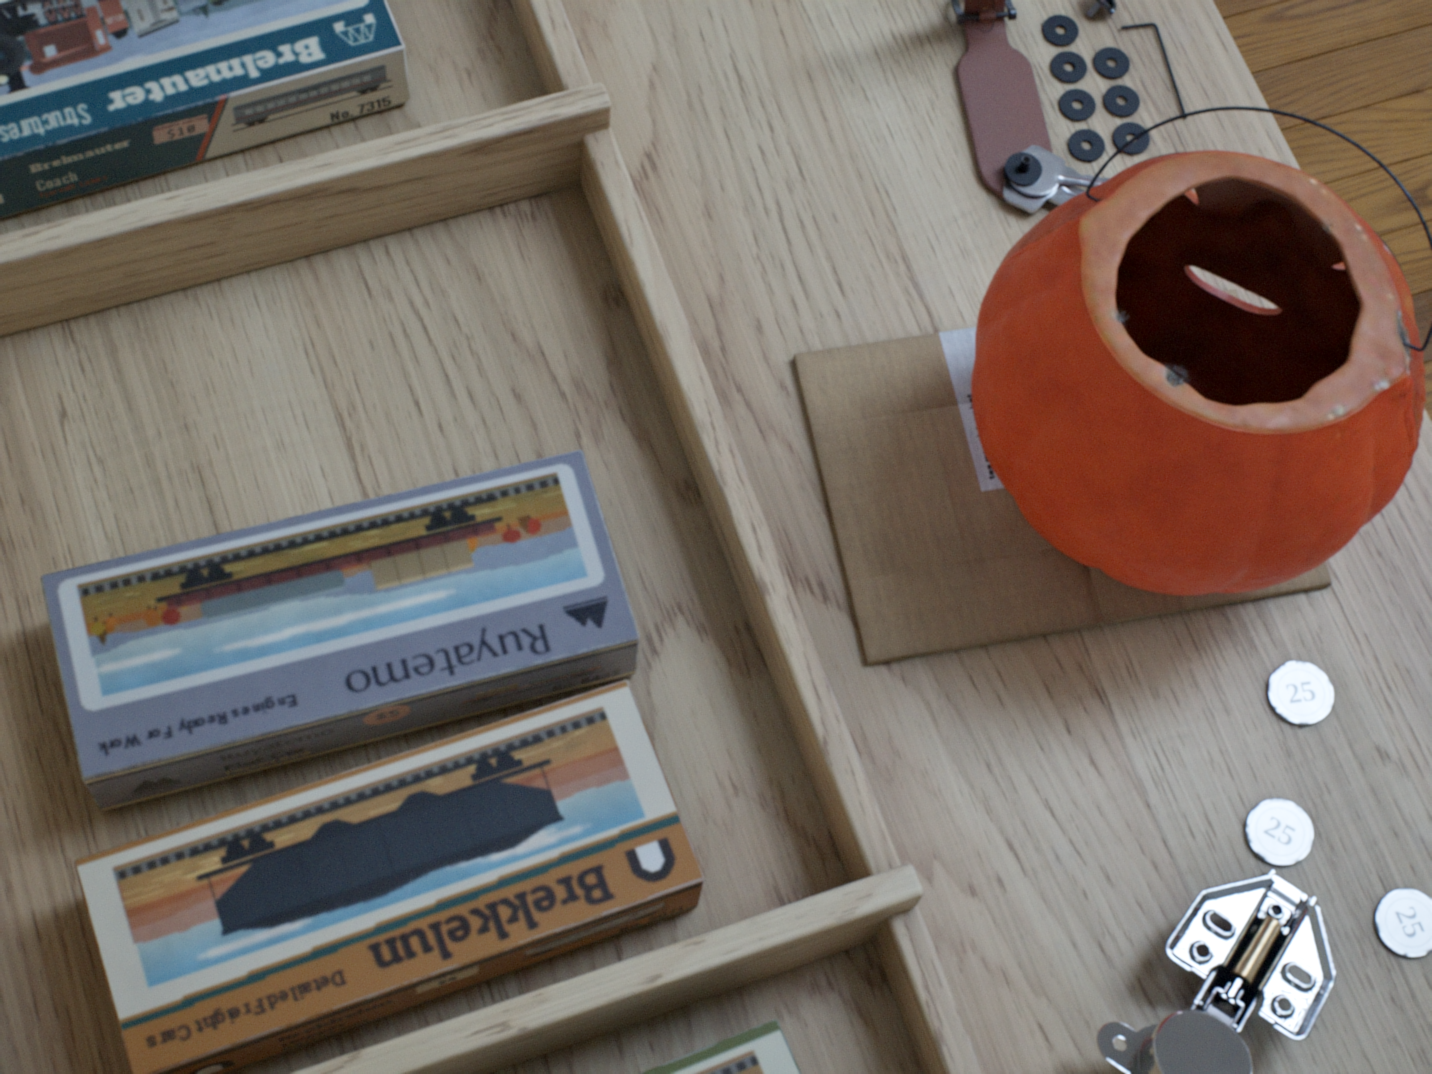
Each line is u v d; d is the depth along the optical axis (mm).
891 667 819
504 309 864
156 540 815
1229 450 715
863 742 807
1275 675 828
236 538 775
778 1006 767
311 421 839
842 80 918
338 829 738
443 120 895
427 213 867
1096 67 929
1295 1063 774
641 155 896
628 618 776
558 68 868
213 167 878
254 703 753
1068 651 827
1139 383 714
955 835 796
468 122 837
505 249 874
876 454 848
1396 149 1849
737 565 811
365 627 766
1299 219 785
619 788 752
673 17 923
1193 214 803
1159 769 812
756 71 916
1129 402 718
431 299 863
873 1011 769
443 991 748
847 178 900
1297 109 1856
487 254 873
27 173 840
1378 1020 782
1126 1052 744
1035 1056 767
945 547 835
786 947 732
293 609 767
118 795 761
